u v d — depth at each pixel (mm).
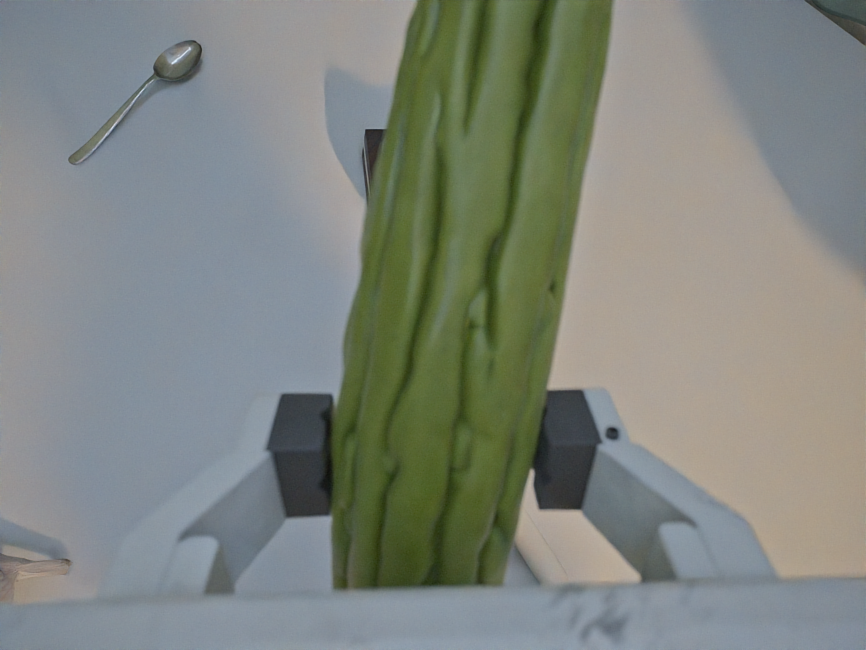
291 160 466
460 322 84
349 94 491
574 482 103
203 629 62
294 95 481
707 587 68
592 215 509
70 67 449
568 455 99
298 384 425
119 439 394
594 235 504
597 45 89
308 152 471
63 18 458
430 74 82
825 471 493
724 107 568
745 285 523
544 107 82
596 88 90
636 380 479
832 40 619
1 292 401
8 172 421
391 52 509
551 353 95
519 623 63
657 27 576
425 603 65
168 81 462
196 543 79
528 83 84
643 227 516
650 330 493
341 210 464
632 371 480
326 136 477
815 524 479
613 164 526
